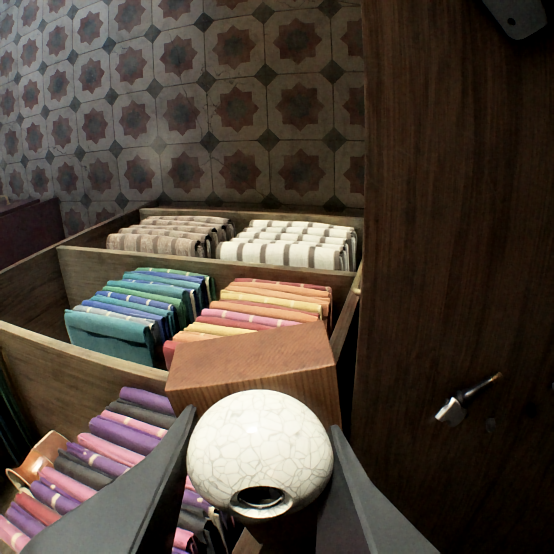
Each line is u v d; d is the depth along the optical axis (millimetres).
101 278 927
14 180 1627
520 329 306
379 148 295
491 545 417
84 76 1294
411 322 340
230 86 1145
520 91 239
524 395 325
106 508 67
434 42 249
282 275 756
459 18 234
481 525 407
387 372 367
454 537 430
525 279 290
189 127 1241
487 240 291
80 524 61
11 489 587
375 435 401
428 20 243
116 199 1448
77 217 1555
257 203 1264
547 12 197
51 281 946
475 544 425
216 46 1107
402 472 410
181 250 994
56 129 1429
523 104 242
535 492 361
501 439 351
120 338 622
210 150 1248
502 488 374
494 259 294
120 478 78
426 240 309
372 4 252
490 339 319
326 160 1140
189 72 1167
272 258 915
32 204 1441
